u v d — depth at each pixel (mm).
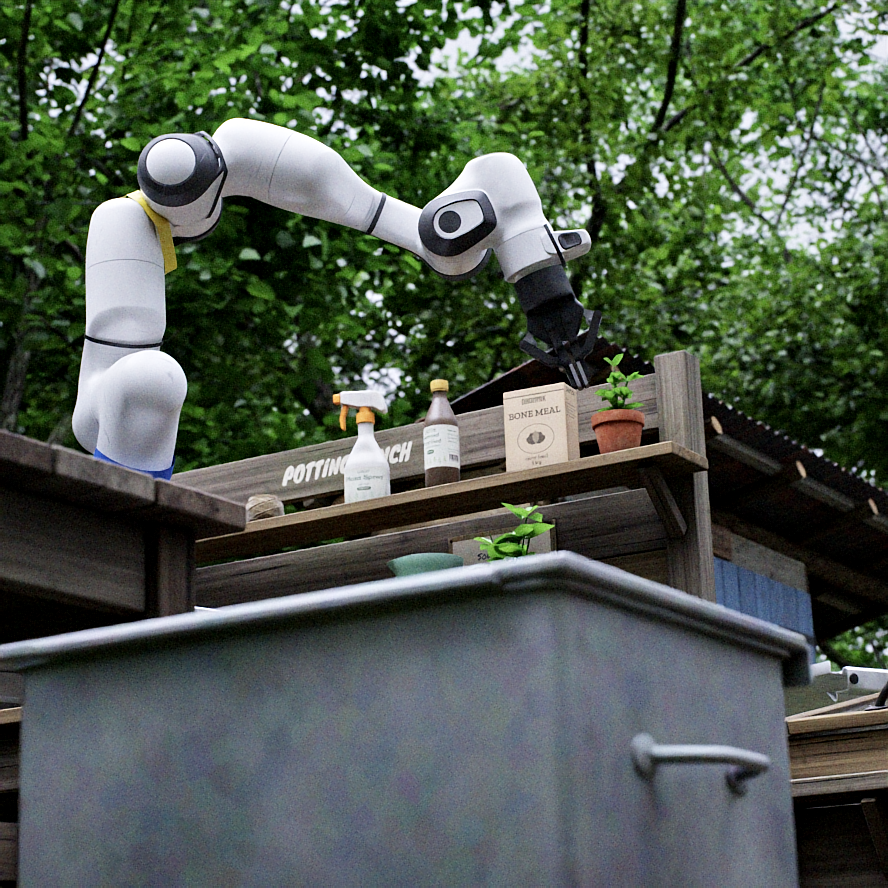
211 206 3010
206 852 1256
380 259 12984
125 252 2947
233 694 1270
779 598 7729
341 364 27623
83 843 1307
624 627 1232
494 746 1168
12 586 1601
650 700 1244
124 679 1318
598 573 1188
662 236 27713
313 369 13818
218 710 1274
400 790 1194
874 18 20018
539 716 1157
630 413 3538
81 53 17964
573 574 1169
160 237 2987
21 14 15117
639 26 25857
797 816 2784
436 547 3830
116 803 1300
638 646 1243
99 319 2933
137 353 2854
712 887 1272
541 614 1170
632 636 1238
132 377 2830
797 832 2779
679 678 1283
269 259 13004
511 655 1174
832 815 2759
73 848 1310
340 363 27350
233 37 17042
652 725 1240
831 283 20036
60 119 18804
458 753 1179
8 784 3562
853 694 3822
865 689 3797
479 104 26725
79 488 1628
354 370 27235
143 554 1726
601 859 1158
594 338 2959
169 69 16184
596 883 1148
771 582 7691
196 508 1728
